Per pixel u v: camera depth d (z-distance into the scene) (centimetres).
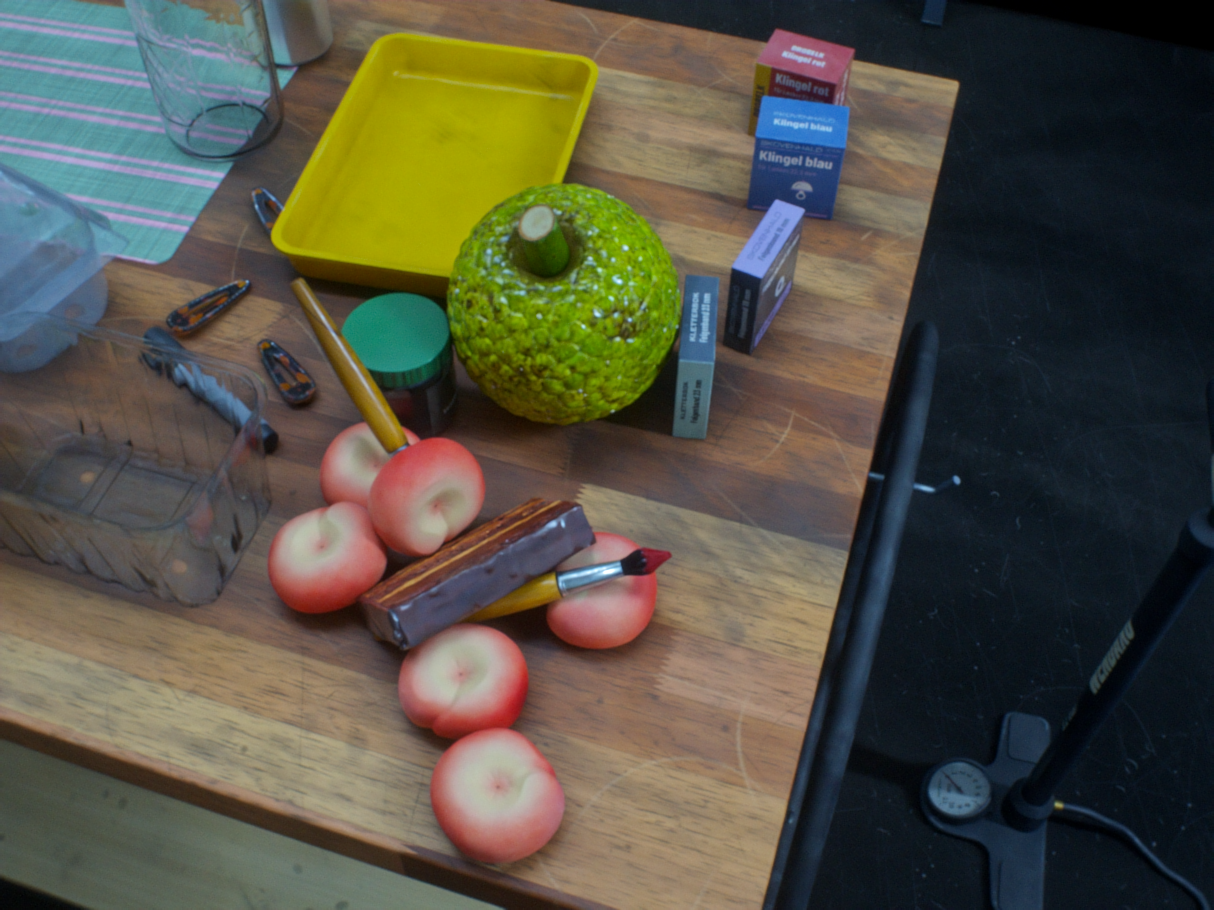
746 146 102.9
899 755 161.2
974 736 162.9
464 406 85.9
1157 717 164.7
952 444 192.0
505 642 71.1
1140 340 205.7
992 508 184.9
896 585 176.7
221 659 74.0
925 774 158.5
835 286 93.3
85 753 71.3
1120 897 150.1
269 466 82.6
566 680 73.5
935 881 151.3
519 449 83.7
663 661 74.3
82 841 131.4
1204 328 207.6
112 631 75.0
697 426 83.4
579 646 74.0
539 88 106.2
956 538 181.6
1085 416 195.7
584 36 111.9
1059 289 212.5
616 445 84.0
